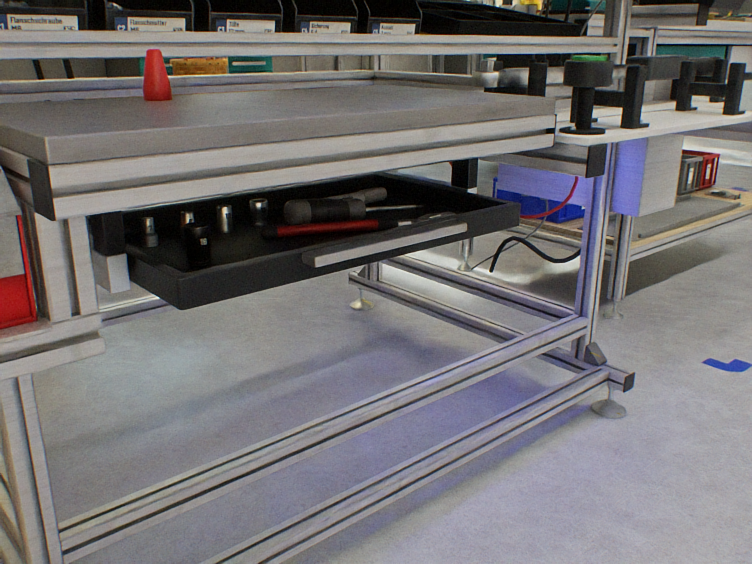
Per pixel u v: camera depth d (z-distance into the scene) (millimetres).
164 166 560
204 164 582
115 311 1707
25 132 529
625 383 1631
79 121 589
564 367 1753
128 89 1596
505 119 821
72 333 595
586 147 901
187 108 702
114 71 5379
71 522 954
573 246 2337
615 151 1568
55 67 5354
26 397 844
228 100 795
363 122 681
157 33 839
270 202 906
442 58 4984
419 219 817
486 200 870
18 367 573
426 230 722
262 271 622
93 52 797
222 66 3285
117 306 1722
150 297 1785
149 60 776
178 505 1030
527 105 838
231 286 605
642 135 979
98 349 614
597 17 1802
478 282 1913
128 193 546
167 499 1013
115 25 836
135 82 1603
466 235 792
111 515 969
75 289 598
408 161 733
